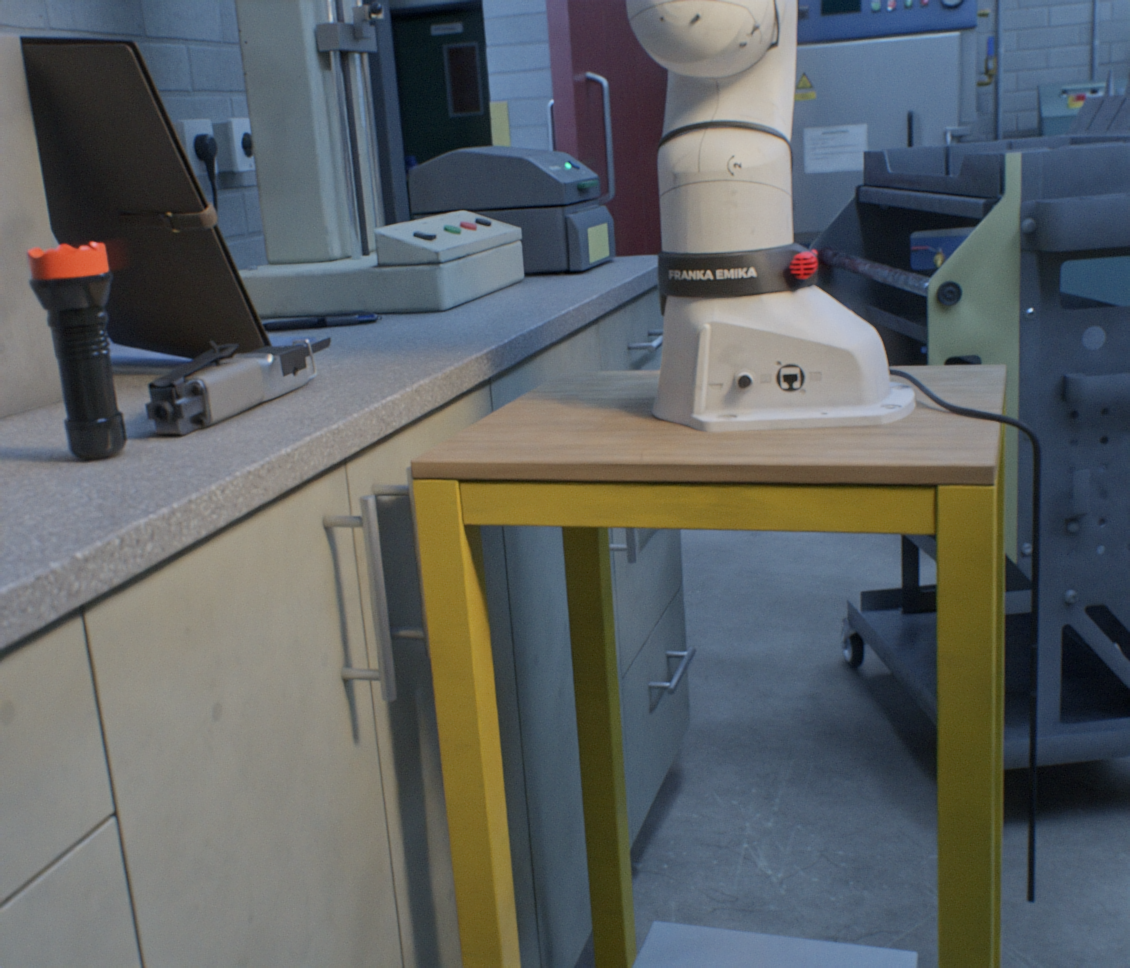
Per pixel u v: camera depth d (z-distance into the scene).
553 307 1.654
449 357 1.332
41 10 1.762
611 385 1.357
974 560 0.979
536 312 1.619
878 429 1.085
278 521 1.006
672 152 1.129
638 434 1.132
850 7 4.606
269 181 1.799
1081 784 2.271
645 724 2.095
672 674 2.274
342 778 1.108
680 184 1.121
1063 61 5.196
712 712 2.655
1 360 1.186
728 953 1.453
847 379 1.117
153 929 0.857
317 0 1.758
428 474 1.099
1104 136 2.328
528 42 3.858
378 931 1.175
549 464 1.064
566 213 1.999
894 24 4.565
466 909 1.200
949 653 1.002
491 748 1.170
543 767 1.612
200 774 0.907
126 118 1.186
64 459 0.996
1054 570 2.047
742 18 1.014
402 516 1.219
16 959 0.736
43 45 1.179
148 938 0.852
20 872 0.738
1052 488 2.015
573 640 1.491
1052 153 1.894
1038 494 1.078
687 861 2.126
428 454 1.117
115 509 0.840
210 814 0.919
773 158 1.112
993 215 1.905
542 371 1.601
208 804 0.917
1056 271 1.935
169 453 0.990
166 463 0.958
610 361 1.890
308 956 1.054
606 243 2.130
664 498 1.043
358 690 1.135
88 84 1.181
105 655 0.809
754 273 1.116
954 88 4.545
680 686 2.335
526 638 1.550
